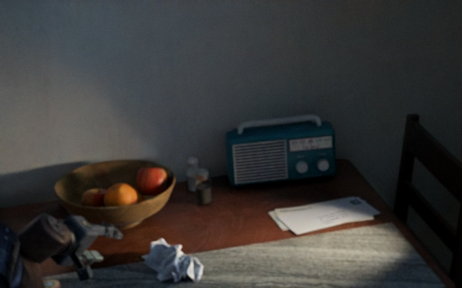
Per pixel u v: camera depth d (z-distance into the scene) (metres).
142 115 3.405
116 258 3.076
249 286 2.905
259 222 3.206
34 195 3.417
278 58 3.431
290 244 3.082
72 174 3.321
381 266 2.952
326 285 2.887
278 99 3.471
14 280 2.109
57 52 3.299
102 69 3.339
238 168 3.369
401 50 3.498
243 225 3.196
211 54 3.388
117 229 2.937
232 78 3.423
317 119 3.376
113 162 3.370
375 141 3.575
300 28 3.416
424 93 3.557
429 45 3.511
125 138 3.417
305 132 3.360
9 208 3.376
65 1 3.258
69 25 3.281
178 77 3.390
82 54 3.314
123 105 3.384
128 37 3.325
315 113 3.508
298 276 2.933
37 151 3.377
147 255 3.070
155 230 3.202
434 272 2.914
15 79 3.299
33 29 3.265
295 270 2.961
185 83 3.400
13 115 3.331
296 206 3.277
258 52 3.414
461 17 3.503
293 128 3.378
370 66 3.495
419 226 3.696
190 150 3.467
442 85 3.560
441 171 3.191
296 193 3.349
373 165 3.599
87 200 3.175
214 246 3.102
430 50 3.517
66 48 3.300
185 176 3.490
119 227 3.218
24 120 3.341
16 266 2.125
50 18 3.265
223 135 3.473
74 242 2.739
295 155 3.375
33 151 3.375
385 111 3.550
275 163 3.372
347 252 3.026
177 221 3.241
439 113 3.587
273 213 3.245
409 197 3.396
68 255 2.756
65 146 3.389
